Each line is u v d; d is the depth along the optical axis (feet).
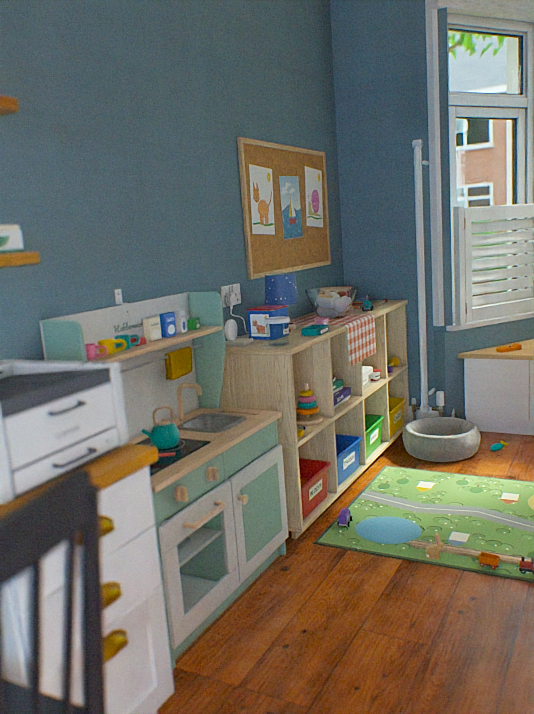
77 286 6.471
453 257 11.922
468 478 9.980
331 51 11.813
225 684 5.810
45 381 4.441
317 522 8.894
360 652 6.112
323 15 11.464
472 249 11.684
